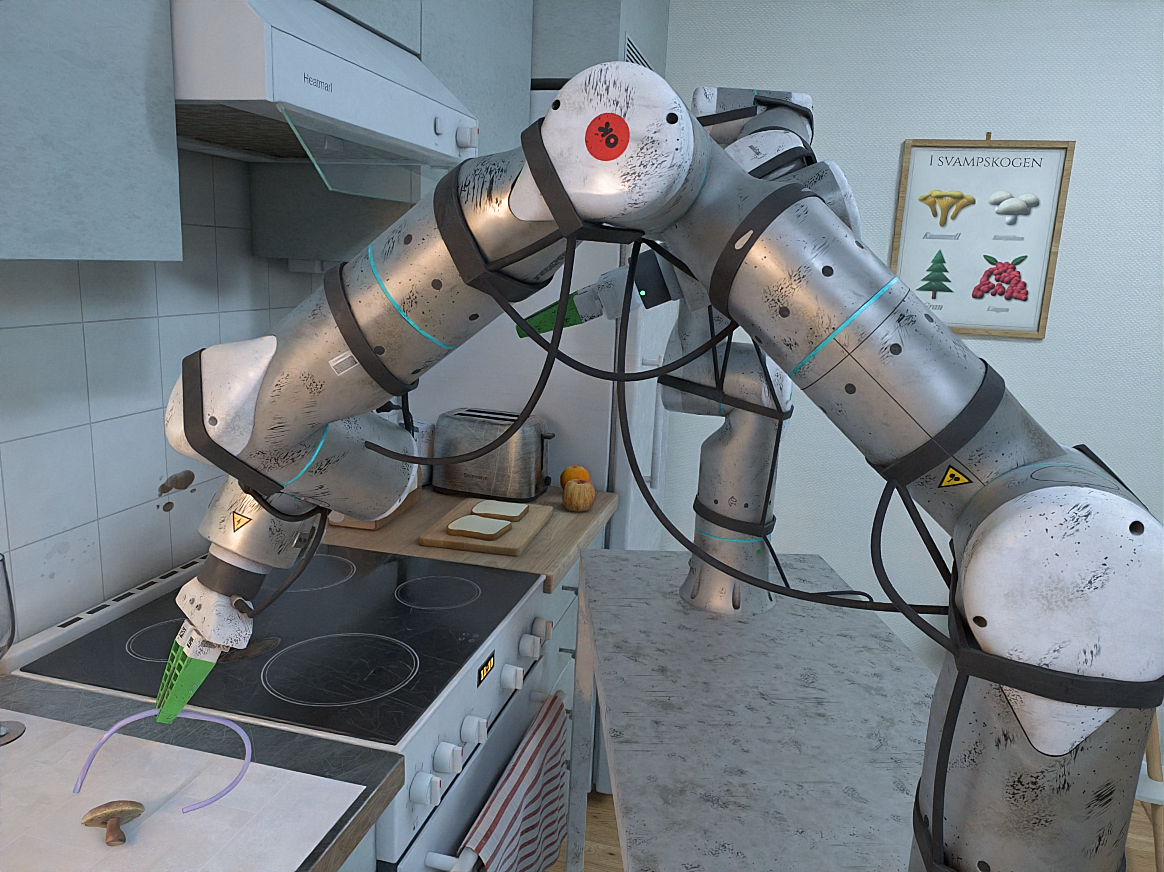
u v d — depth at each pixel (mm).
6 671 1117
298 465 709
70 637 1210
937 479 582
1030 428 578
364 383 649
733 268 592
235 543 798
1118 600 461
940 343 569
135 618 1284
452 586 1464
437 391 2194
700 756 945
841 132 2426
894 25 2341
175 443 669
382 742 996
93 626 1250
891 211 2433
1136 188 2270
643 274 879
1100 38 2226
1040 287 2369
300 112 915
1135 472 2402
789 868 775
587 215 557
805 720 1031
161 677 1115
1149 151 2247
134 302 1311
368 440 757
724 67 2472
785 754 957
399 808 1010
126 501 1334
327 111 979
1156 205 2266
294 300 1726
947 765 521
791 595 635
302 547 907
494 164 585
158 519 1407
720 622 1303
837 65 2396
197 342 1458
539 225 578
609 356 2061
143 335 1336
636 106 530
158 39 861
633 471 700
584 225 553
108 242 824
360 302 620
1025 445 571
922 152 2379
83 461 1245
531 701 1513
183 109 1004
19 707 1036
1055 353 2396
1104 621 466
